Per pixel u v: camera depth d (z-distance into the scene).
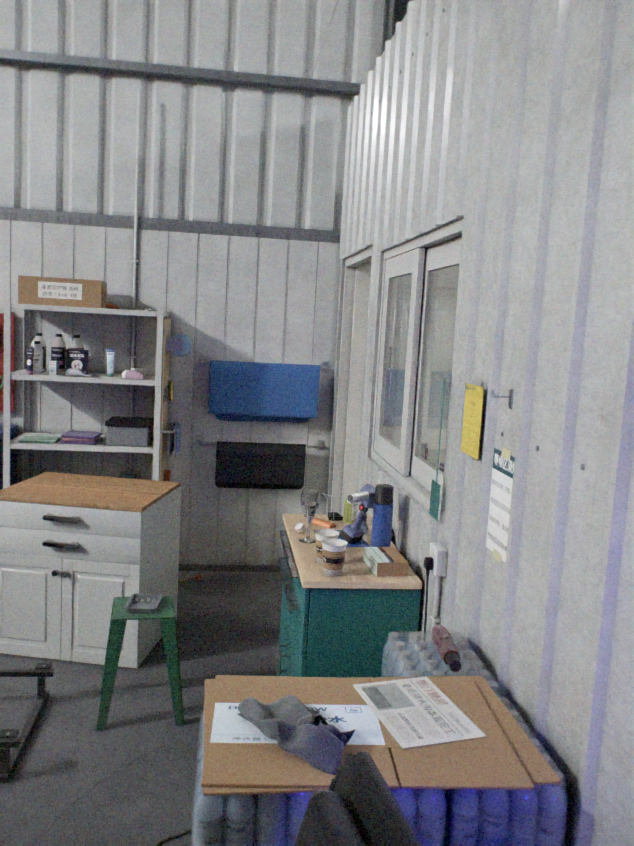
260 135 4.825
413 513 2.754
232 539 5.060
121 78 4.679
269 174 4.884
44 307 4.280
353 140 4.508
